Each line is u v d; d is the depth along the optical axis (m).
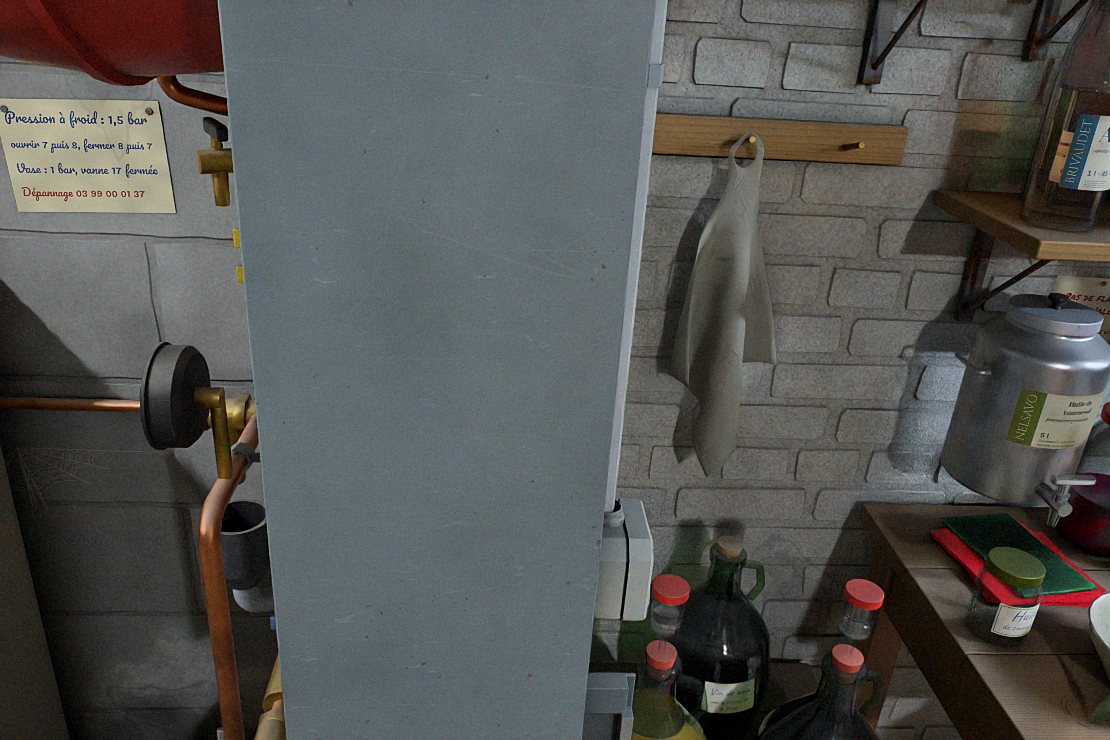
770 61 1.105
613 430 0.575
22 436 1.194
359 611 0.561
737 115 1.127
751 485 1.373
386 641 0.573
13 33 0.590
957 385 1.315
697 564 1.431
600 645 1.489
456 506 0.532
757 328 1.235
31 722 1.264
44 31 0.569
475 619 0.570
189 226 1.086
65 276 1.103
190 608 1.332
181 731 1.436
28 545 1.268
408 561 0.547
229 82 0.422
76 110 1.019
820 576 1.453
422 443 0.512
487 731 0.612
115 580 1.302
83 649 1.353
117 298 1.119
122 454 1.214
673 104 1.117
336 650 0.574
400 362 0.490
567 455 0.521
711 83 1.108
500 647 0.581
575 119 0.439
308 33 0.415
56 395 1.171
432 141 0.440
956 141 1.159
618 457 0.589
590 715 0.660
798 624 1.494
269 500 0.523
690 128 1.108
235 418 0.757
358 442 0.509
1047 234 0.972
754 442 1.340
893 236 1.208
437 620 0.568
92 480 1.229
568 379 0.500
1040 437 1.094
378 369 0.491
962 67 1.119
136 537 1.273
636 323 1.241
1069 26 1.104
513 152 0.444
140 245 1.092
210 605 0.647
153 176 1.056
